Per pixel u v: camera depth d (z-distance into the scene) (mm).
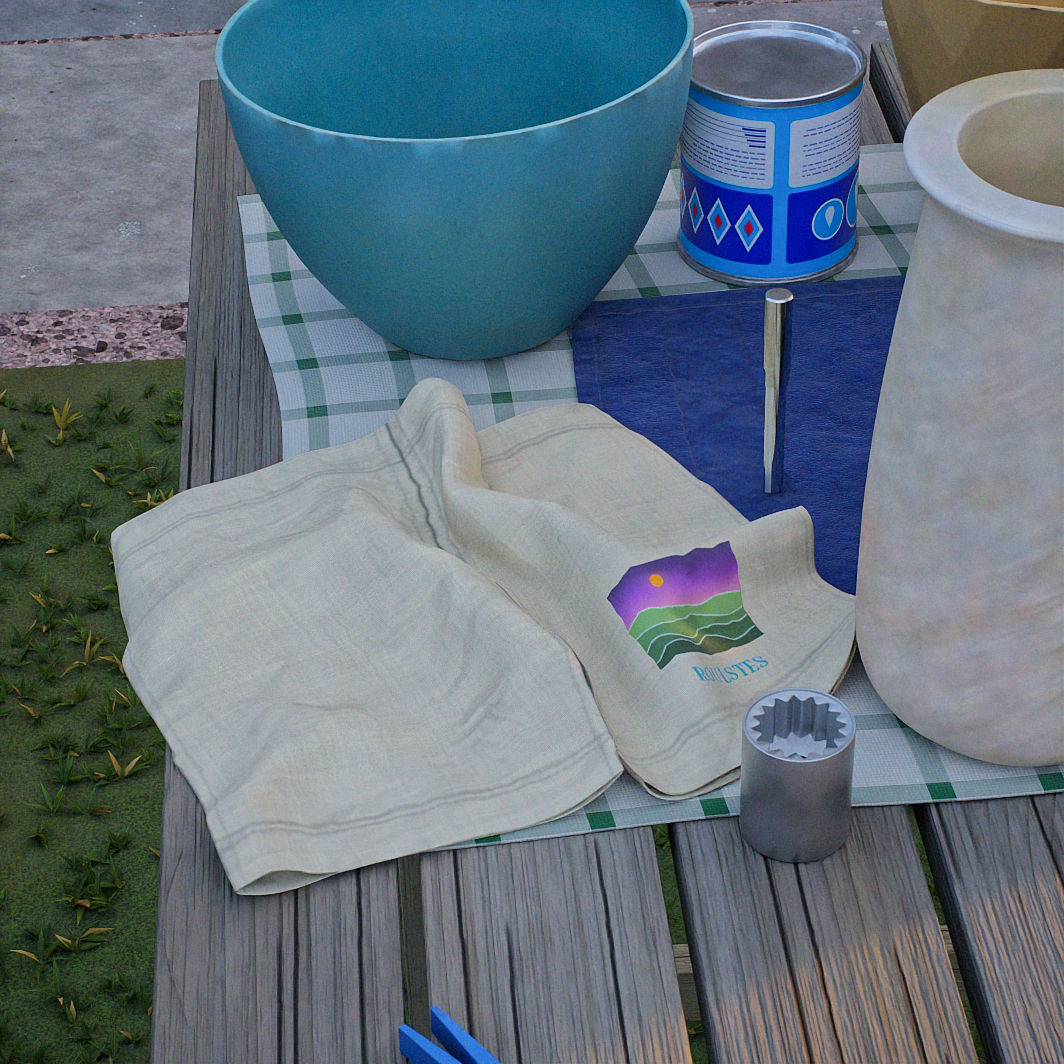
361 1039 788
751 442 1032
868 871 842
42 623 2167
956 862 845
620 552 919
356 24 1129
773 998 798
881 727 895
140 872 1925
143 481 2316
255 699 911
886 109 1293
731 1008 795
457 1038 773
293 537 970
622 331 1101
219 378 1085
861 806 865
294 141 999
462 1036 774
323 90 1126
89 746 2040
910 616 850
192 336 1112
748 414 1048
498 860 849
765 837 842
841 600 945
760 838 844
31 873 1927
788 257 1123
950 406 804
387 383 1076
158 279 2608
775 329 960
